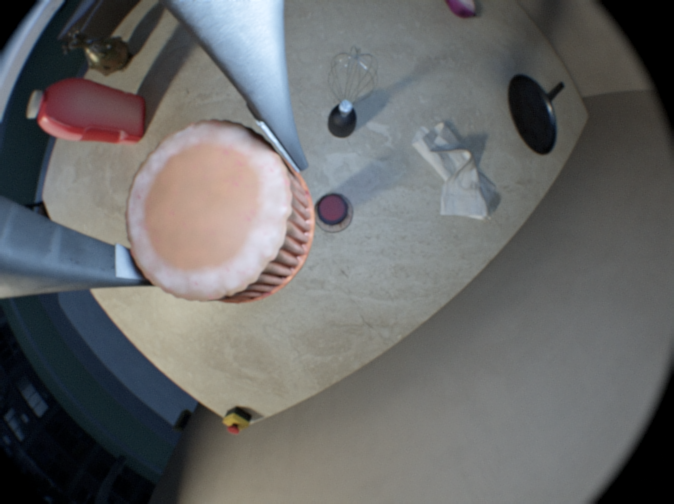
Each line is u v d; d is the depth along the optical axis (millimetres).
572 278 292
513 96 313
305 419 674
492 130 350
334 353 511
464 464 230
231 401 593
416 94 345
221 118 370
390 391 537
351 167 393
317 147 385
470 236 419
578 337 210
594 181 305
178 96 353
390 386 552
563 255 346
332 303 471
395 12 285
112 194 415
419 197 403
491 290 512
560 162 345
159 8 258
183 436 1253
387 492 277
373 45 318
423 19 284
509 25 241
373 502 269
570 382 173
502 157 365
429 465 280
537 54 254
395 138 374
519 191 382
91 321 1725
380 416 487
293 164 63
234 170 57
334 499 324
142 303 501
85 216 434
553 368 226
